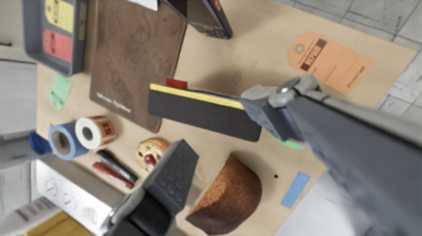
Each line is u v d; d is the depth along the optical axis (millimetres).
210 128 182
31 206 498
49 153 1653
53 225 553
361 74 216
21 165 1447
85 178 484
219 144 303
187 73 289
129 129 359
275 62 244
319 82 233
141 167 345
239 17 244
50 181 485
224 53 262
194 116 185
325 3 910
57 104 410
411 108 904
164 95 190
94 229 475
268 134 271
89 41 336
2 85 1111
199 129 308
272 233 313
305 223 444
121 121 361
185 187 53
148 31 289
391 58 204
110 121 364
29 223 469
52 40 360
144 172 376
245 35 247
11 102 1191
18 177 1469
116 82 336
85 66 355
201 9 160
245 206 243
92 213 459
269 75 250
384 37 870
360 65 214
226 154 303
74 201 472
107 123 355
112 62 327
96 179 495
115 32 309
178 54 283
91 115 384
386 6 840
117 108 351
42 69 398
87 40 337
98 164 396
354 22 892
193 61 281
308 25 221
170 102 190
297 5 949
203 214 239
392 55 203
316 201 421
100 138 336
